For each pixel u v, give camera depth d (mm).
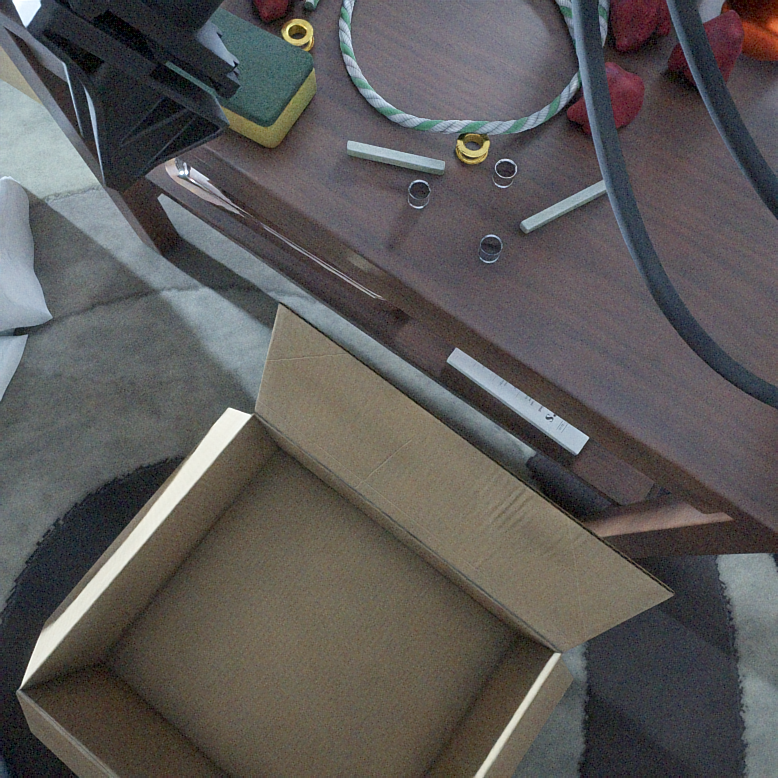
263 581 916
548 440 817
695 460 418
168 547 813
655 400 428
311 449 744
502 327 440
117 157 337
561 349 436
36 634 898
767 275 452
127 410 983
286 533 934
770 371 434
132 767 704
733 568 935
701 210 465
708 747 874
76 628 710
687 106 488
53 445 967
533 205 464
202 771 810
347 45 488
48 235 1057
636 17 477
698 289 449
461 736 826
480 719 802
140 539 752
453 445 599
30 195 1076
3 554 926
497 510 619
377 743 865
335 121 480
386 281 464
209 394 991
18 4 247
